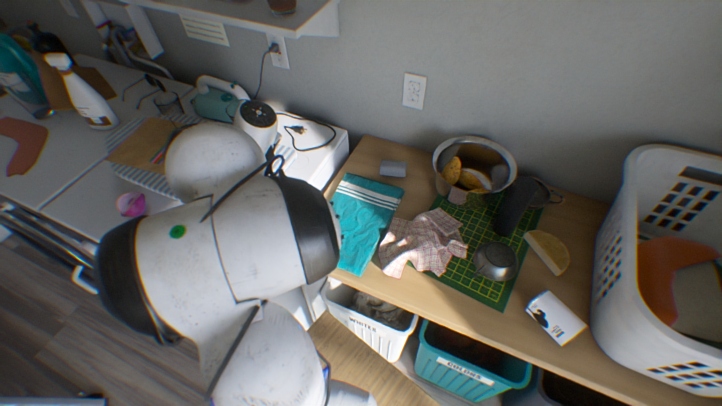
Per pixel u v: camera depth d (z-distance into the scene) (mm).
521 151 1085
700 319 752
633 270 656
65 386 1649
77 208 1033
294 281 322
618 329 722
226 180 341
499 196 1105
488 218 1055
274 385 293
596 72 837
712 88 764
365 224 1034
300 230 302
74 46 1743
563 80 882
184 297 286
